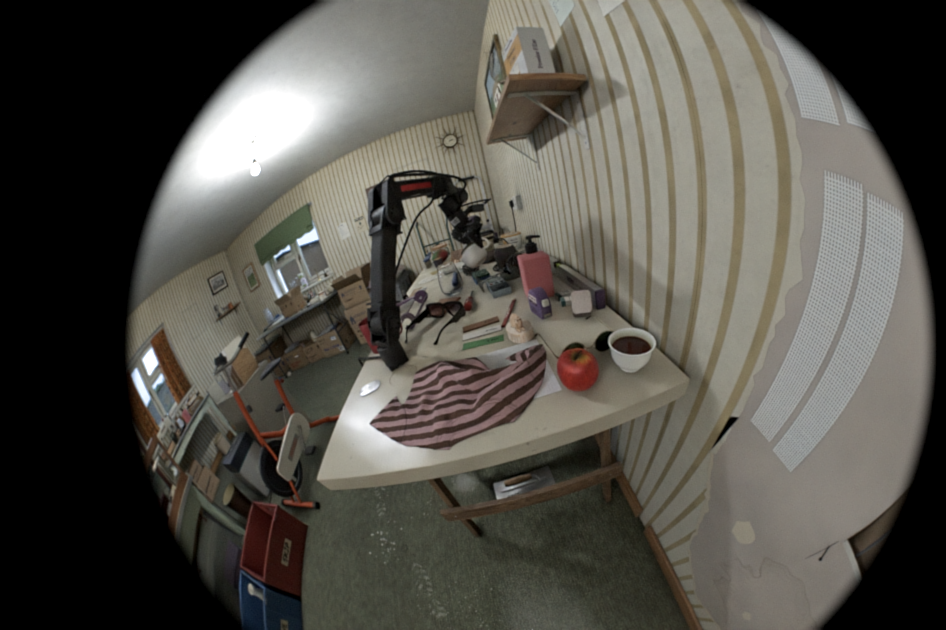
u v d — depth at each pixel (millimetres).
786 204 129
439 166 2266
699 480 396
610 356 440
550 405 372
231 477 922
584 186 559
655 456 591
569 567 675
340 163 1838
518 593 608
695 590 365
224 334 1632
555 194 775
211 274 1291
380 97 1032
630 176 373
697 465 403
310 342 2547
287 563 462
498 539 814
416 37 489
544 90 352
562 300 633
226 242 1395
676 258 349
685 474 450
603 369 415
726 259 248
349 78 596
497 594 609
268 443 834
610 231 528
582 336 510
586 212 608
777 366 202
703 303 320
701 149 202
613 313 566
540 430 336
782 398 197
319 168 1731
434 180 574
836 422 109
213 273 1334
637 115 268
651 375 379
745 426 268
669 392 351
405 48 559
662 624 378
